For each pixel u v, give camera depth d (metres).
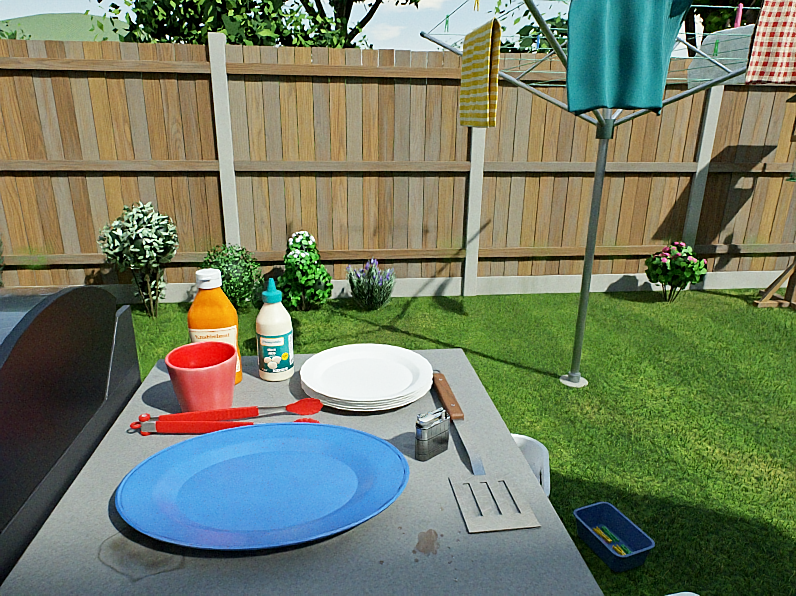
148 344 3.435
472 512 0.665
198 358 0.913
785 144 4.390
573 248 4.420
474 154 4.091
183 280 4.160
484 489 0.711
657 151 4.281
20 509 0.608
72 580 0.564
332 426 0.802
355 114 3.935
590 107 1.789
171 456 0.732
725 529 1.939
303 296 4.305
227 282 3.750
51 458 0.675
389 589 0.559
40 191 3.846
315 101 3.876
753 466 2.297
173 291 4.171
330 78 3.838
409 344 3.488
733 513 2.019
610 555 1.736
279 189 4.033
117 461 0.759
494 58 2.279
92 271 4.060
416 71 3.862
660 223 4.477
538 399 2.823
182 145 3.861
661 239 4.522
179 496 0.678
